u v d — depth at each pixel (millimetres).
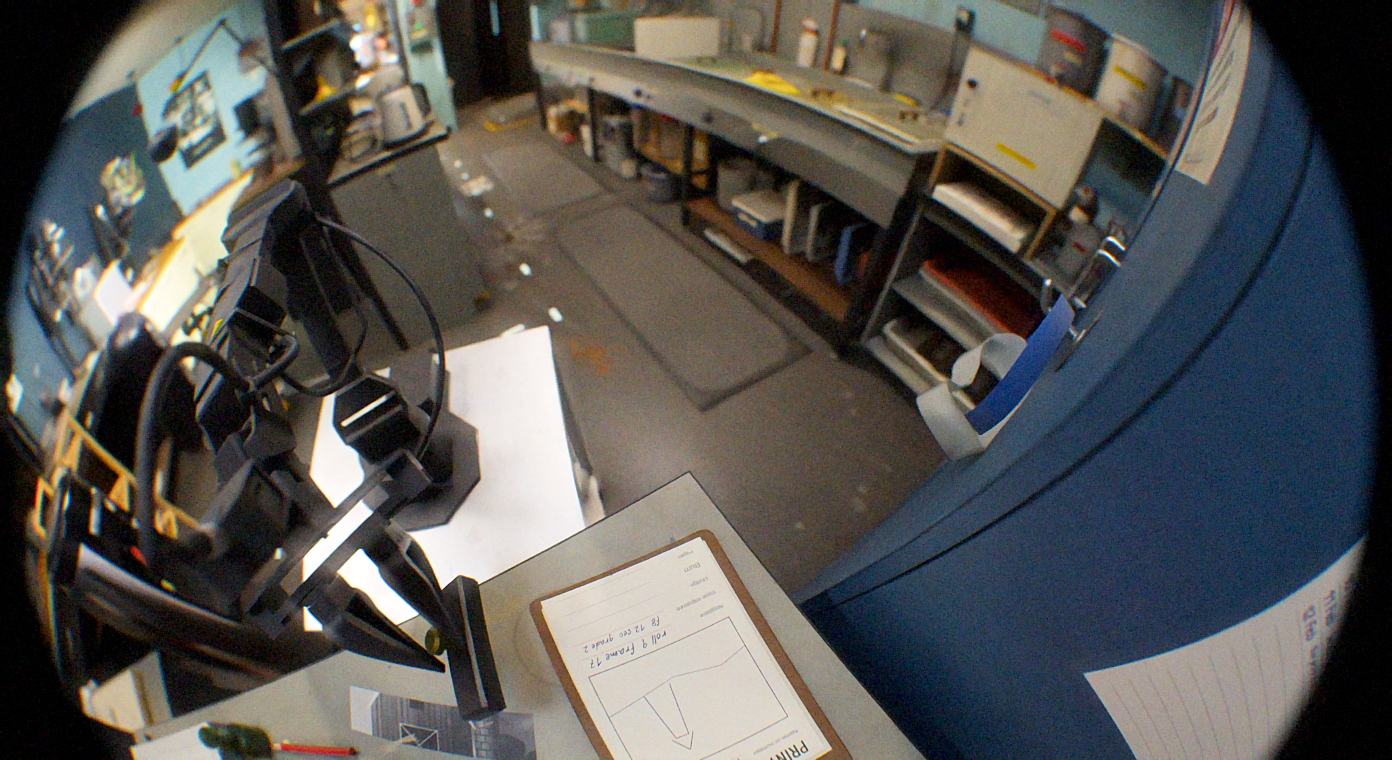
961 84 742
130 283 982
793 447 1437
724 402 1537
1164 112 458
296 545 145
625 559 336
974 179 1019
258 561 91
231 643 481
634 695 266
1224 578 55
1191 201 75
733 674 278
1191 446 70
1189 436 70
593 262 1998
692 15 2003
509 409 628
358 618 170
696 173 1970
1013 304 1293
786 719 256
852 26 1336
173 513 727
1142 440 89
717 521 359
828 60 1536
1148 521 90
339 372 408
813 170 1272
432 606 193
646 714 257
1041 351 223
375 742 211
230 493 93
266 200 261
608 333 1719
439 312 1626
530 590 315
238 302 158
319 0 503
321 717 210
